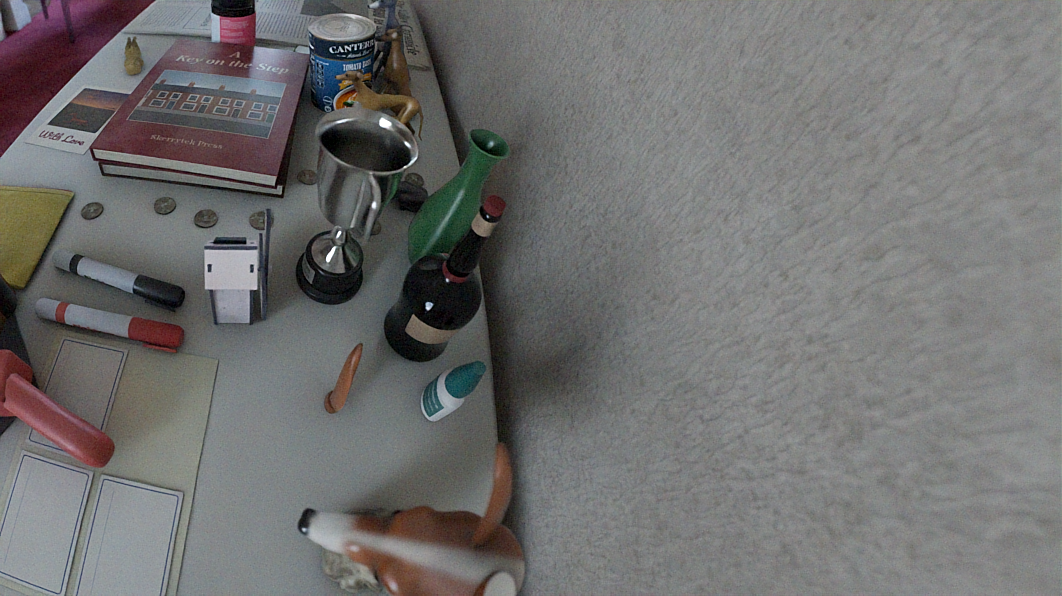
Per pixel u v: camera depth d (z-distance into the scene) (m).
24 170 0.444
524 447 0.288
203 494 0.255
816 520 0.067
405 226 0.420
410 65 0.650
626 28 0.220
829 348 0.080
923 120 0.052
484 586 0.107
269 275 0.373
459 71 0.614
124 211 0.411
